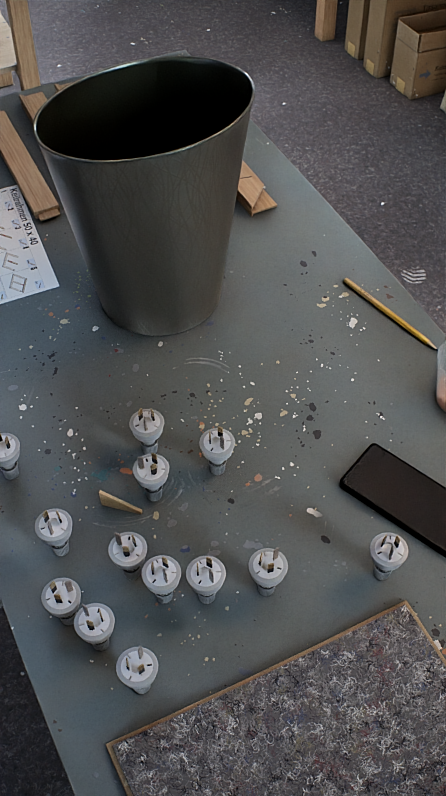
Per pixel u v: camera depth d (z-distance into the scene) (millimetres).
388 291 1166
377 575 881
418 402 1041
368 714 786
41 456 985
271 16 3373
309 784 744
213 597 861
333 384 1058
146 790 739
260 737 772
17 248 1217
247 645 840
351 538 919
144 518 933
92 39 3239
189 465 979
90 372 1067
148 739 769
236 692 800
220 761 757
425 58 2842
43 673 818
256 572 832
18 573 888
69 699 801
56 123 959
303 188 1312
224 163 938
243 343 1101
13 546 908
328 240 1233
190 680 816
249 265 1196
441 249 2437
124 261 988
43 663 824
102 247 976
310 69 3089
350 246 1225
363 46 3101
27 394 1044
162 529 925
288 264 1198
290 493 956
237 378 1063
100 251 985
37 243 1224
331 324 1124
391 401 1042
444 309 2279
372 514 939
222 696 797
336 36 3267
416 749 763
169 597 860
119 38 3242
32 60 2491
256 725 779
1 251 1213
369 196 2591
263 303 1148
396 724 779
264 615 861
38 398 1040
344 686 804
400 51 2899
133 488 958
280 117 2871
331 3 3115
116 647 837
